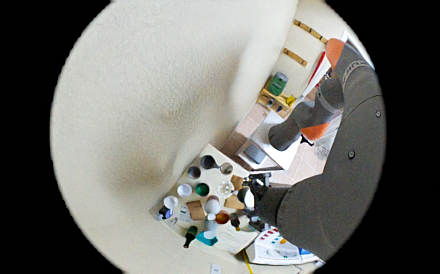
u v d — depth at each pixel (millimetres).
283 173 1474
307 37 559
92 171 81
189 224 512
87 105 52
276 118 847
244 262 321
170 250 244
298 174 1449
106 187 122
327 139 1406
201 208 556
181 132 333
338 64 80
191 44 146
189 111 299
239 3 110
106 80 66
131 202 247
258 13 176
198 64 201
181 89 214
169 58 134
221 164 673
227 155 1596
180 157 451
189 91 242
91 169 79
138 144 188
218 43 195
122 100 107
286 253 294
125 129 139
